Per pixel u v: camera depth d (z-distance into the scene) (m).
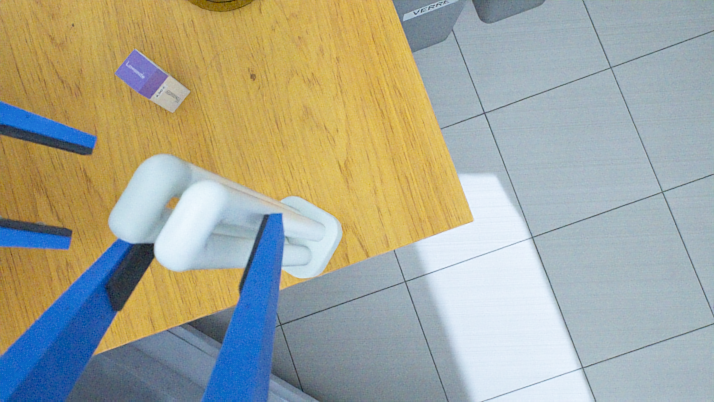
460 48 1.254
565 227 1.204
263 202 0.143
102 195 0.519
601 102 1.220
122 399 0.923
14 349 0.094
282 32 0.518
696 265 1.177
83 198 0.520
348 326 1.222
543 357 1.186
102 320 0.114
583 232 1.200
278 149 0.509
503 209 1.217
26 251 0.520
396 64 0.507
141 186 0.111
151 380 0.936
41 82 0.532
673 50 1.218
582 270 1.194
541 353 1.187
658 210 1.192
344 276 1.232
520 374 1.187
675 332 1.169
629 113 1.215
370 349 1.215
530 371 1.186
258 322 0.100
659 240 1.187
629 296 1.182
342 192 0.502
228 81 0.518
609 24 1.232
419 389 1.200
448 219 0.492
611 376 1.172
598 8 1.237
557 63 1.235
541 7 1.248
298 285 1.238
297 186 0.505
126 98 0.525
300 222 0.184
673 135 1.202
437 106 1.247
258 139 0.512
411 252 1.225
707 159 1.193
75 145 0.135
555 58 1.236
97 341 0.112
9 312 0.516
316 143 0.507
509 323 1.197
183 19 0.527
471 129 1.237
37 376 0.091
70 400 0.930
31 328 0.099
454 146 1.237
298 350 1.226
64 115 0.528
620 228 1.195
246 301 0.106
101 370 0.930
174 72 0.523
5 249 0.522
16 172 0.527
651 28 1.225
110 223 0.112
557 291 1.194
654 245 1.187
